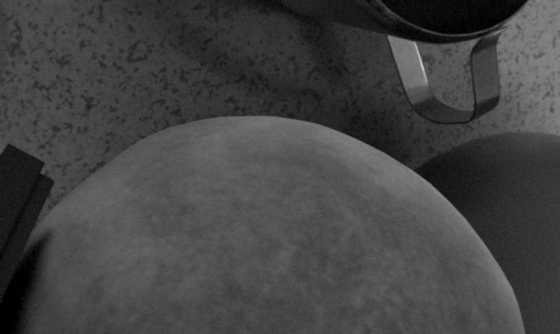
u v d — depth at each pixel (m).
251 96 0.280
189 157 0.103
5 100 0.250
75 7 0.251
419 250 0.097
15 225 0.086
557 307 0.217
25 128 0.255
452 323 0.093
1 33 0.245
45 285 0.096
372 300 0.090
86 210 0.102
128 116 0.266
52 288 0.095
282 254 0.091
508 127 0.322
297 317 0.087
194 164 0.101
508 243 0.228
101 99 0.262
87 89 0.259
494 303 0.102
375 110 0.298
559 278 0.221
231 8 0.270
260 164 0.101
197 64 0.270
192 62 0.270
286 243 0.092
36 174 0.093
